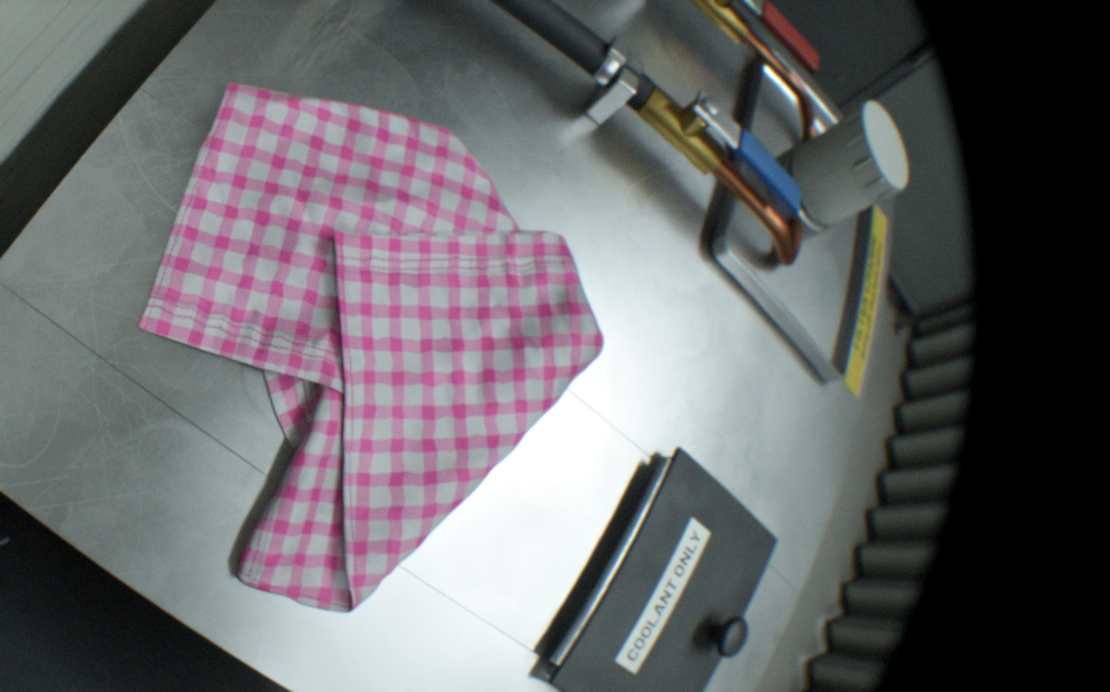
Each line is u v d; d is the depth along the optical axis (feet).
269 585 1.180
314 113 1.338
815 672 3.455
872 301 1.312
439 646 1.177
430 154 1.322
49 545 3.039
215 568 1.215
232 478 1.249
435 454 1.215
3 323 1.308
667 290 1.320
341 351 1.239
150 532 1.229
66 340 1.301
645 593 1.125
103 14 2.031
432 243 1.284
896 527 3.417
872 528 3.761
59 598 2.339
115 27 2.160
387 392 1.239
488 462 1.194
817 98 1.368
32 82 1.936
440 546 1.218
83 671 1.782
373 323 1.258
